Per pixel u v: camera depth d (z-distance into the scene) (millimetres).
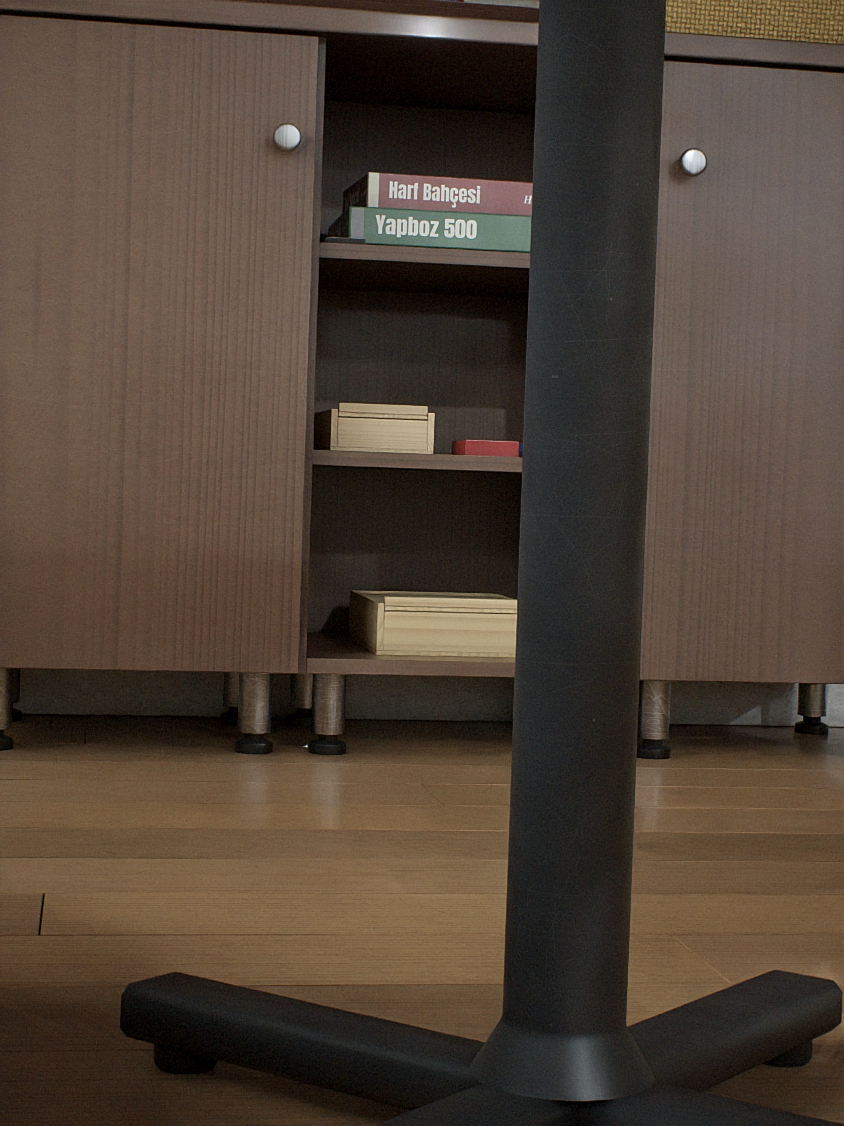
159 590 2319
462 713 2796
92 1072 1114
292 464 2336
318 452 2372
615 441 947
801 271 2421
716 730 2800
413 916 1539
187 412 2315
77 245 2287
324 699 2416
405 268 2450
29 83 2271
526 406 968
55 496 2296
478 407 2784
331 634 2736
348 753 2436
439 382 2774
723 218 2403
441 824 1955
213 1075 1116
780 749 2617
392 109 2747
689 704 2846
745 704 2859
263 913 1532
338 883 1655
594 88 938
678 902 1625
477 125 2766
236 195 2313
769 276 2415
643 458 961
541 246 955
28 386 2286
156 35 2290
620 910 965
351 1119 1048
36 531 2295
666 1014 1103
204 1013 1091
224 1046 1081
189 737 2534
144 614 2318
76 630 2307
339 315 2749
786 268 2418
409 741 2569
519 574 972
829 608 2445
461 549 2790
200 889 1612
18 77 2269
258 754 2400
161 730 2592
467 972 1370
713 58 2382
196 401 2316
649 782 2283
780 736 2757
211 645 2331
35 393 2288
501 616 2469
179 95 2297
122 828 1873
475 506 2790
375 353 2759
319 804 2051
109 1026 1207
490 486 2792
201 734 2566
